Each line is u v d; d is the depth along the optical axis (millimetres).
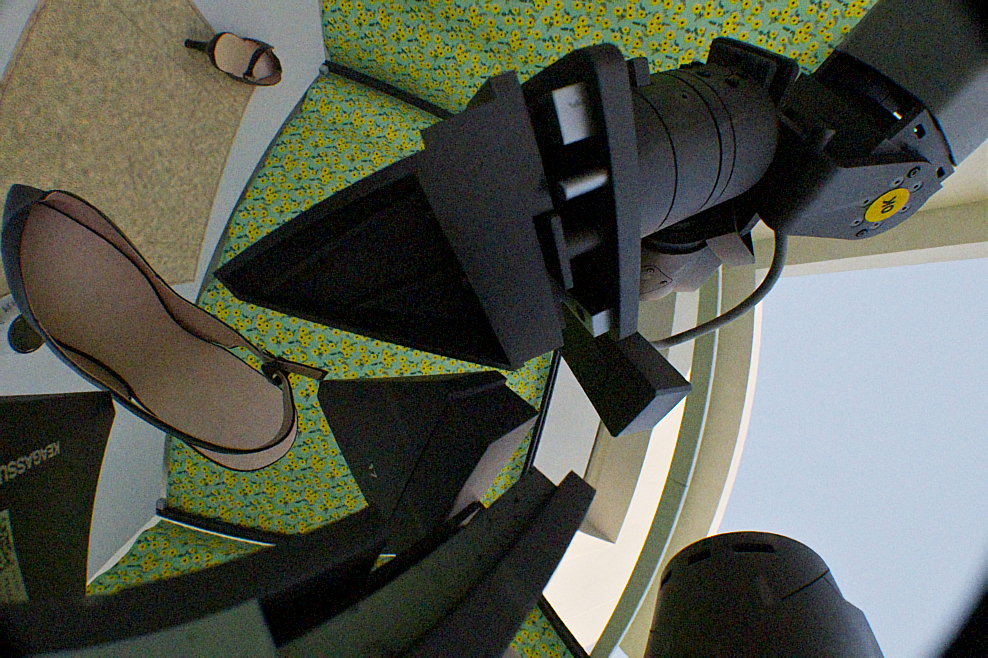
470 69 473
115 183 162
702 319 375
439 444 55
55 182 93
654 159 59
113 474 201
